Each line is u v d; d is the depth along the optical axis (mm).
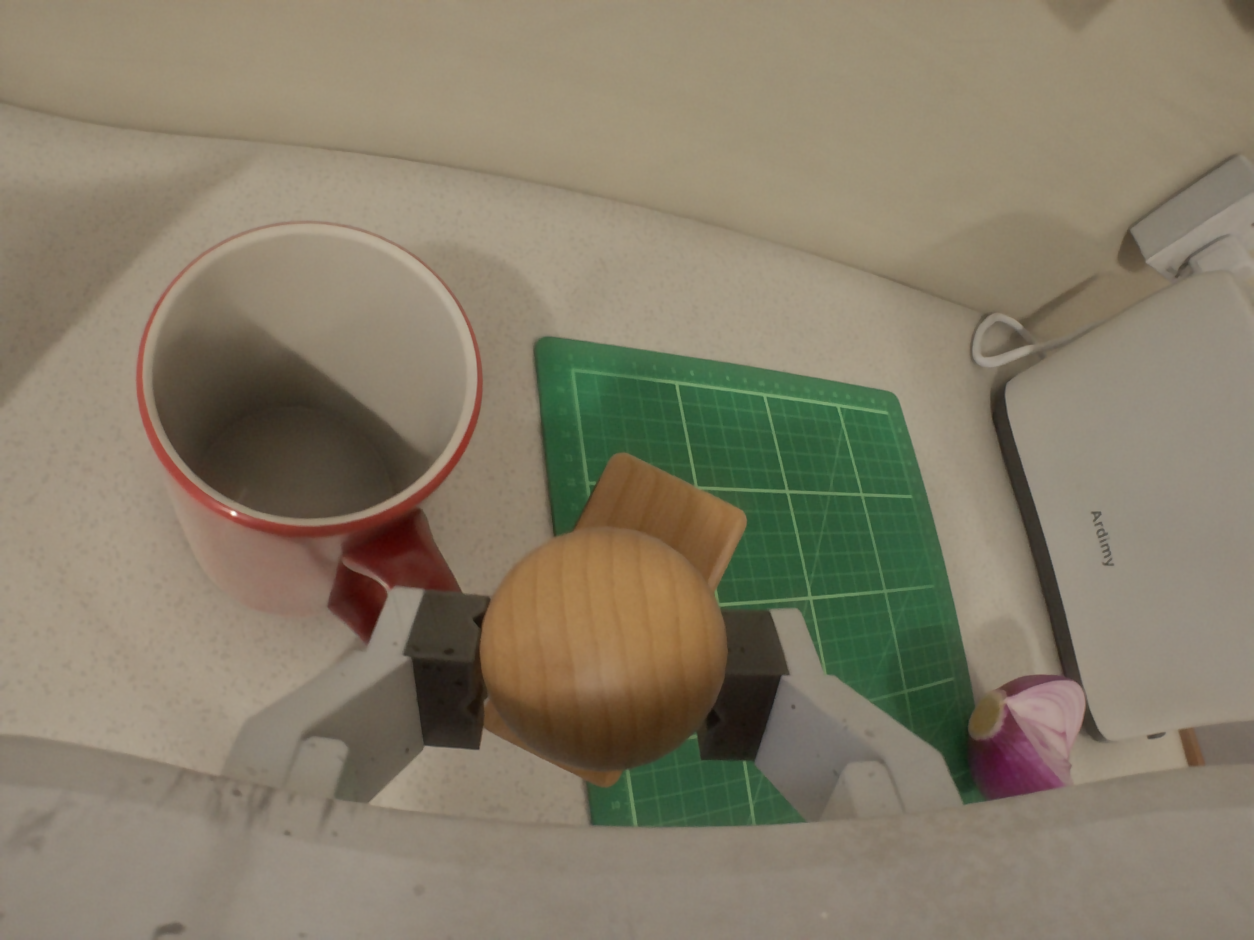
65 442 186
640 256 340
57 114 224
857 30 258
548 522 261
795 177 350
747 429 323
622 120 301
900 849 55
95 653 169
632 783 233
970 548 375
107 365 202
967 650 342
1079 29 254
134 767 53
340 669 82
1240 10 255
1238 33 265
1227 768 63
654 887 51
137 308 214
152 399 122
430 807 201
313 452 222
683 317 337
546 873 52
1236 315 286
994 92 292
